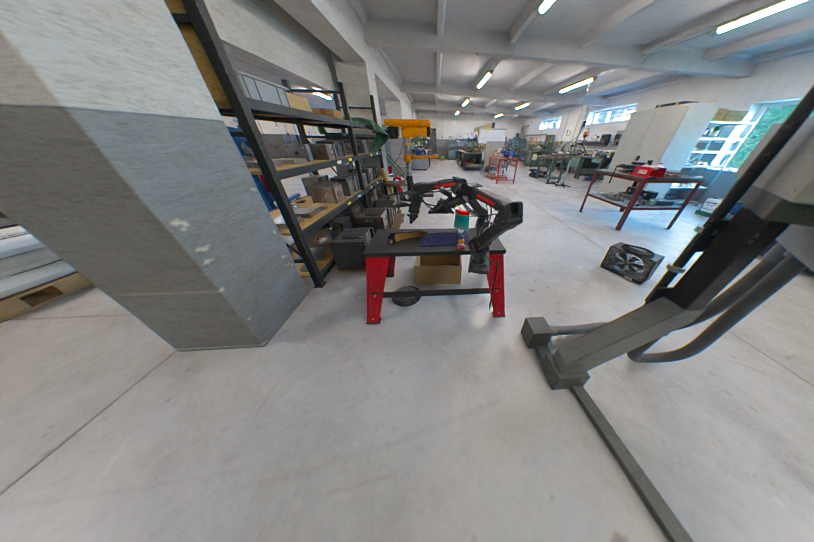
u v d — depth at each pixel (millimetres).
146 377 935
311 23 1840
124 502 617
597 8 2235
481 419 818
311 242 1870
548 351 1055
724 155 3716
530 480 673
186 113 753
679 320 740
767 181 526
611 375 983
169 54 708
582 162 6070
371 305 1185
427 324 1234
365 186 2661
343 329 1190
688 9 2183
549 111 8713
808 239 540
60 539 559
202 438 751
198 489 642
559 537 576
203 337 997
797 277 1755
